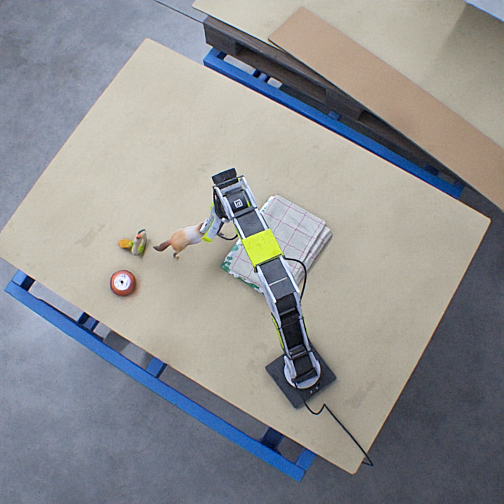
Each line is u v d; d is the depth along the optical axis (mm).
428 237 1853
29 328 2676
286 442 2541
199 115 1967
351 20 2291
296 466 1827
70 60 3030
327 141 1938
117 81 2005
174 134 1950
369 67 2222
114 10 3107
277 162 1921
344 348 1770
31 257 1851
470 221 1865
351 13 2300
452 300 2689
